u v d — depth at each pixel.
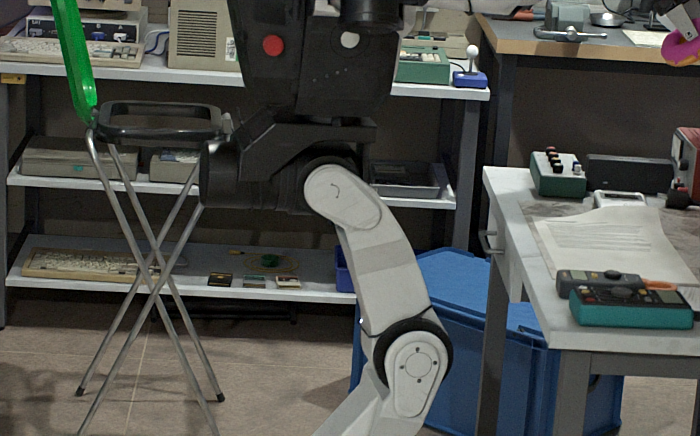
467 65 4.899
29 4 4.838
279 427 4.237
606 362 2.662
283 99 2.889
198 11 4.555
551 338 2.622
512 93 4.728
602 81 5.313
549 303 2.743
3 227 4.665
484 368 3.619
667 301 2.658
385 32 2.723
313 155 2.966
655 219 3.188
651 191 3.416
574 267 2.926
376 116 5.325
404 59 4.620
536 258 2.969
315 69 2.854
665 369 2.667
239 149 2.931
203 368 4.580
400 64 4.589
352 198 2.952
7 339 4.690
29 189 5.276
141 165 4.753
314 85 2.867
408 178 4.782
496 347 3.607
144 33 5.049
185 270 4.874
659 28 4.940
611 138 5.363
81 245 5.033
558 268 2.915
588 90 5.320
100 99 5.288
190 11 4.555
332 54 2.846
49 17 4.851
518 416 4.118
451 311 4.174
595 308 2.635
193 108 4.109
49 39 4.690
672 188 3.336
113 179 4.680
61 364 4.541
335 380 4.558
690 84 5.323
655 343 2.628
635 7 5.119
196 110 4.111
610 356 2.659
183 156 4.711
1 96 4.566
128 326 4.848
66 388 4.387
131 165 4.664
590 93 5.323
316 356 4.718
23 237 5.132
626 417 4.441
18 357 4.569
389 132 5.340
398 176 4.785
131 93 5.286
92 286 4.712
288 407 4.362
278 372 4.587
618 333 2.627
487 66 5.212
